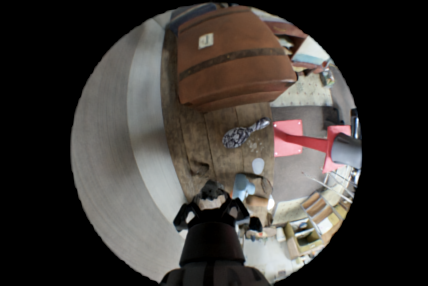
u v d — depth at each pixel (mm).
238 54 120
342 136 148
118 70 100
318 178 791
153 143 351
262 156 304
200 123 350
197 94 176
